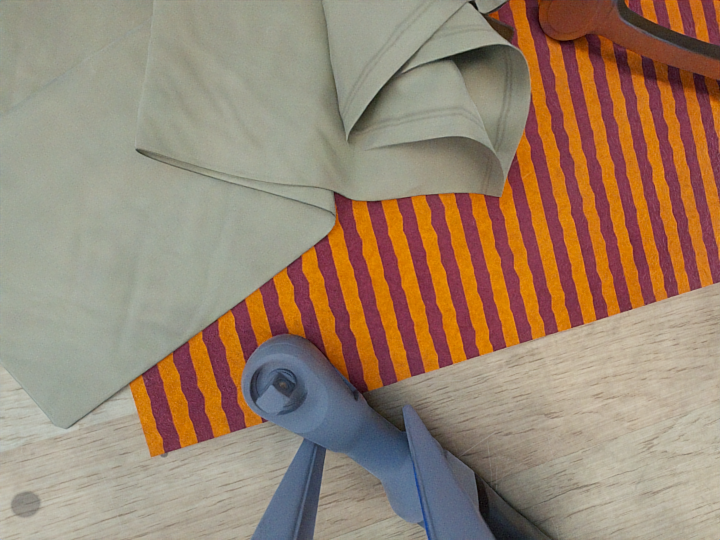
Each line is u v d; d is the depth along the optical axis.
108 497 0.141
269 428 0.149
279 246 0.144
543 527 0.166
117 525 0.142
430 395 0.158
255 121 0.136
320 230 0.144
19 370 0.135
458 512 0.085
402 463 0.124
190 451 0.145
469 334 0.157
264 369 0.118
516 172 0.159
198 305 0.140
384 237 0.151
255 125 0.136
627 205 0.166
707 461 0.177
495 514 0.129
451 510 0.086
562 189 0.161
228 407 0.144
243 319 0.144
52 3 0.132
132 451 0.142
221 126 0.134
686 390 0.175
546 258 0.161
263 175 0.137
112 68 0.126
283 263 0.144
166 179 0.137
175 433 0.141
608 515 0.170
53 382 0.136
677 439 0.175
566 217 0.162
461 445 0.160
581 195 0.163
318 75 0.133
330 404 0.116
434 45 0.109
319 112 0.134
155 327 0.138
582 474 0.168
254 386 0.117
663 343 0.173
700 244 0.172
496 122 0.126
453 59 0.122
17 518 0.137
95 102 0.127
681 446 0.175
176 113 0.125
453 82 0.110
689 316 0.175
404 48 0.111
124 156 0.132
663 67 0.168
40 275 0.133
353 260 0.149
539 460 0.165
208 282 0.140
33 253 0.131
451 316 0.156
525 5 0.157
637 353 0.171
